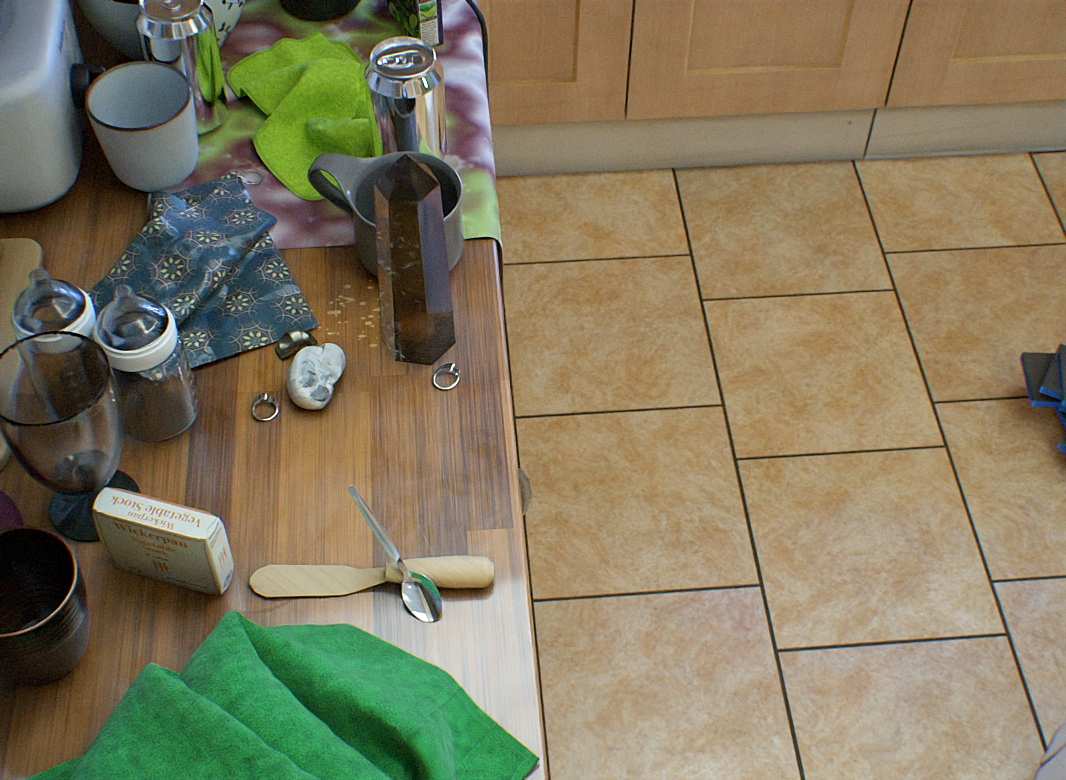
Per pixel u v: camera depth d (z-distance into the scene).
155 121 1.306
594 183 2.633
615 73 2.432
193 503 1.081
